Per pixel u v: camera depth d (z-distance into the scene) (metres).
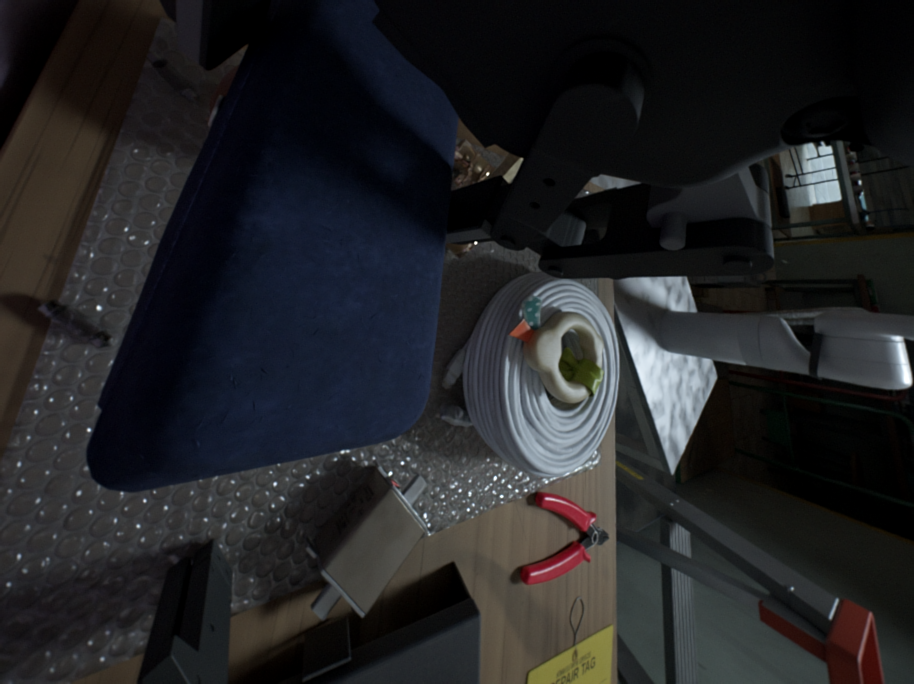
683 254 0.073
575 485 0.345
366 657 0.183
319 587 0.201
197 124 0.198
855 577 1.110
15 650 0.136
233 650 0.175
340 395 0.068
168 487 0.169
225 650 0.136
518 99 0.056
